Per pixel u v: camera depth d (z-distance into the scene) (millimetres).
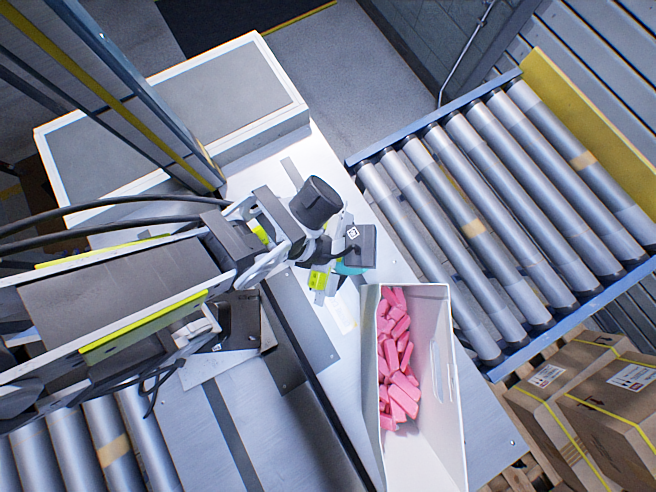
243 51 609
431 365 376
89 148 549
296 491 452
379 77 1710
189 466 461
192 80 590
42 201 1234
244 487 453
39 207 1227
